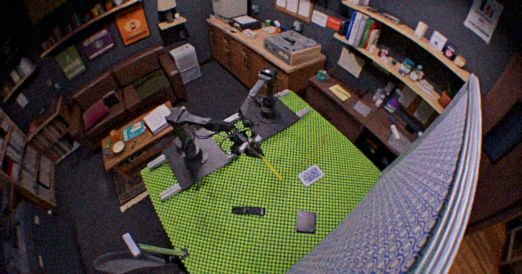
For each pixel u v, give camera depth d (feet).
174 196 3.860
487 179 2.564
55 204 5.348
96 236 5.040
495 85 1.772
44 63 4.054
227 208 3.783
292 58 5.522
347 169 4.333
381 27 4.042
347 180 4.176
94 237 5.002
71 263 3.586
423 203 1.093
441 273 0.404
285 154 4.522
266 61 6.561
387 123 4.905
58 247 3.322
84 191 5.954
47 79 4.610
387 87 4.861
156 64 7.675
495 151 2.455
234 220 3.652
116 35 6.065
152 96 7.143
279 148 4.609
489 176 2.492
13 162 3.162
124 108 6.670
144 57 7.003
